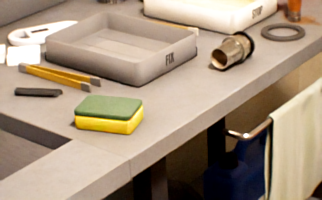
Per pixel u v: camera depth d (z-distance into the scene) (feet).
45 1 5.865
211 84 4.529
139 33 5.155
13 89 4.608
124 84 4.591
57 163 3.800
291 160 4.781
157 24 5.028
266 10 5.433
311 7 5.629
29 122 4.216
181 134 4.109
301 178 4.978
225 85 4.507
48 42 4.875
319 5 5.660
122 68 4.541
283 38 5.058
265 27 5.248
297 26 5.238
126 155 3.837
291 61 4.878
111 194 6.201
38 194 3.555
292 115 4.672
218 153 7.918
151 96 4.425
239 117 8.607
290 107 4.633
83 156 3.849
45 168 3.762
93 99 4.179
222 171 6.611
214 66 4.760
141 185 4.225
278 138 4.614
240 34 4.787
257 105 8.859
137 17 5.620
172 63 4.714
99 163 3.780
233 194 6.557
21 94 4.507
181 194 6.213
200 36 5.221
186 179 8.056
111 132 4.047
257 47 4.998
